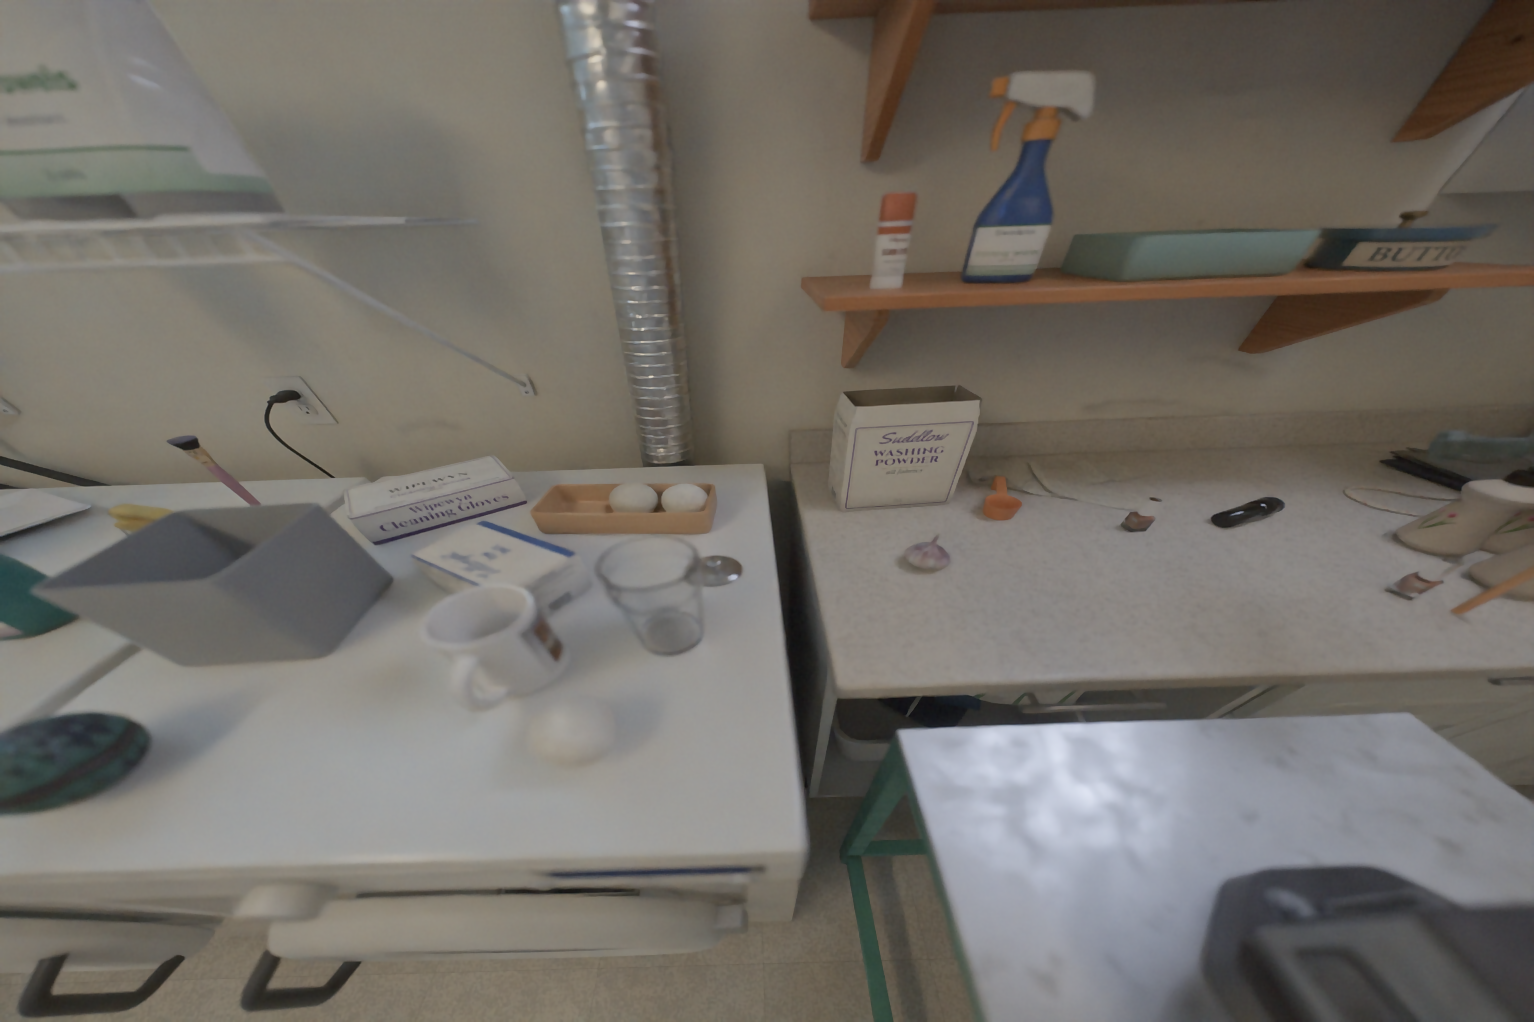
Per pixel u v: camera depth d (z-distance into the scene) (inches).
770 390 34.58
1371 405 36.57
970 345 32.36
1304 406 36.52
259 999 20.38
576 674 18.73
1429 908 9.24
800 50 21.77
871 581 25.98
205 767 15.93
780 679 18.21
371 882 15.23
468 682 14.85
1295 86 23.01
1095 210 26.66
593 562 24.91
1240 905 14.05
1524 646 20.87
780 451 38.70
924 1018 33.18
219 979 36.14
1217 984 13.19
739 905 22.55
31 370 32.33
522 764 15.66
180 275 28.17
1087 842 16.62
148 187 16.70
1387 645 21.16
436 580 22.39
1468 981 8.71
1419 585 22.96
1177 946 14.22
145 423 35.57
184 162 16.63
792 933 37.36
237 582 16.51
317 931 17.89
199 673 19.39
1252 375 34.47
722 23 21.10
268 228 20.31
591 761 14.75
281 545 18.25
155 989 24.24
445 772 15.51
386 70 21.98
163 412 34.91
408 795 14.91
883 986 31.33
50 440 36.50
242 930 31.31
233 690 18.60
